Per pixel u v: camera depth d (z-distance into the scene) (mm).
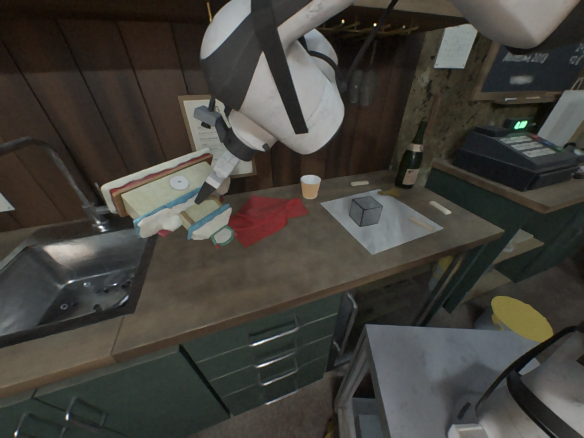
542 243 1264
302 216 793
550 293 1504
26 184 683
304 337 685
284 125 230
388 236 691
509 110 1270
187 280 550
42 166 671
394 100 959
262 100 201
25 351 405
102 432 600
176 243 672
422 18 573
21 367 382
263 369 721
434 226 733
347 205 855
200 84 693
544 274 1649
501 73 1083
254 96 197
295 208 837
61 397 451
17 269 613
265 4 142
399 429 390
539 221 1270
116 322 456
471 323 1334
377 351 503
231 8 166
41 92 581
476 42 953
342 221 763
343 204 862
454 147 1290
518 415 290
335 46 762
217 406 773
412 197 908
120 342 421
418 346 511
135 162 755
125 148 721
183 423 759
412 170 909
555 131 1229
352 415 872
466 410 381
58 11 460
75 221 779
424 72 950
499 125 1299
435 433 384
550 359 280
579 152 1221
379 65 851
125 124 685
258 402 901
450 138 1238
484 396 347
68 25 531
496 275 1508
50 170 684
